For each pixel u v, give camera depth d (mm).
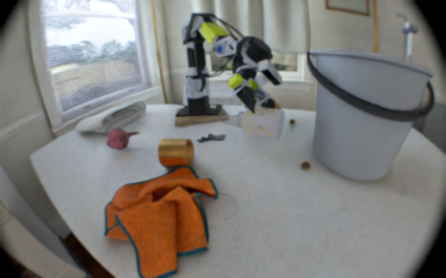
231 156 383
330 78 235
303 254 158
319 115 304
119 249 177
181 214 233
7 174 435
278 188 274
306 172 301
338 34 1032
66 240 750
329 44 1117
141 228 193
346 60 187
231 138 465
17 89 468
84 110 981
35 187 618
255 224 214
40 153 486
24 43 425
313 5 995
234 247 185
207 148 425
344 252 141
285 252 166
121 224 186
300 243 173
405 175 215
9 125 445
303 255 156
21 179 526
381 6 673
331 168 294
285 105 1580
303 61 1301
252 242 188
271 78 366
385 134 179
